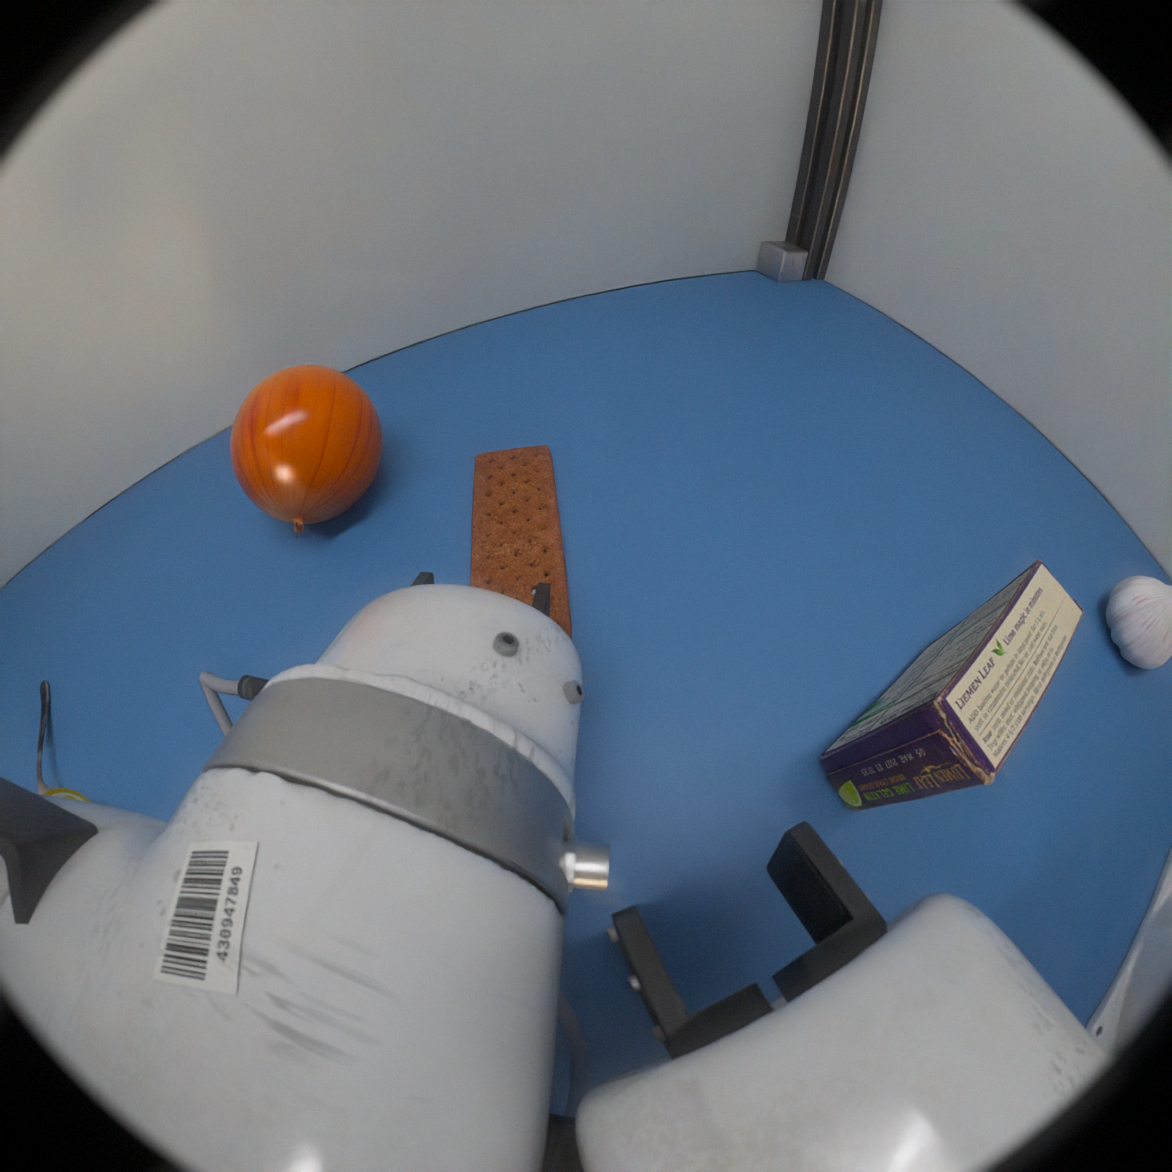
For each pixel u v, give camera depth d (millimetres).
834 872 57
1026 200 170
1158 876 79
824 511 211
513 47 165
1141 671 142
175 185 137
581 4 149
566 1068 91
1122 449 191
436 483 229
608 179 274
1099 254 141
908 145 226
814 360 295
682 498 217
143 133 100
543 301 344
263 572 201
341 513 221
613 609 185
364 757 55
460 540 207
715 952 112
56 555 223
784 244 372
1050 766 128
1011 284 224
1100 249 138
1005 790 128
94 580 205
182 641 179
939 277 283
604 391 269
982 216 212
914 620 175
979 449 243
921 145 216
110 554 217
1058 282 185
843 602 182
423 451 244
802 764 146
